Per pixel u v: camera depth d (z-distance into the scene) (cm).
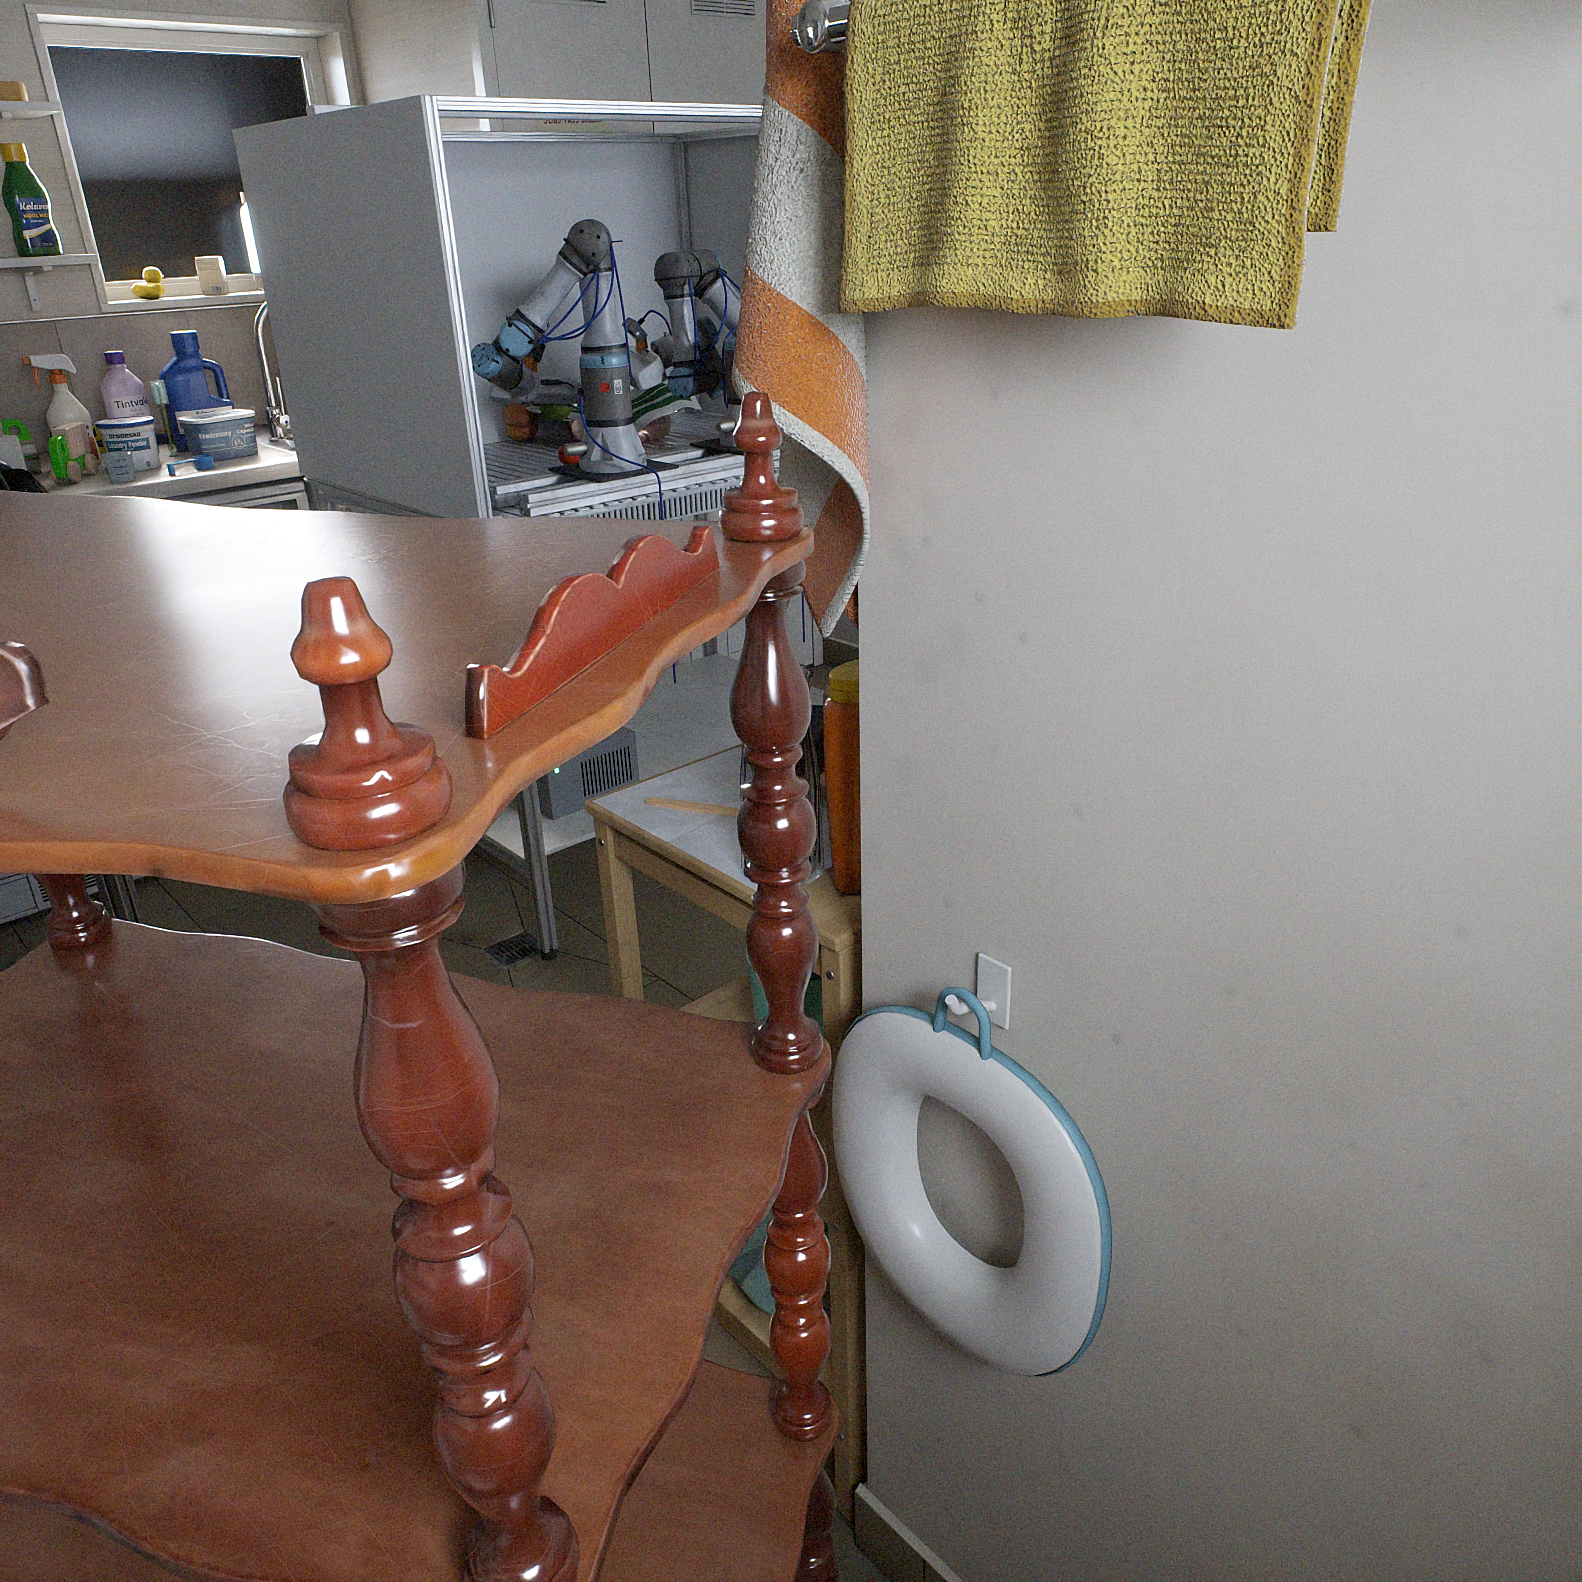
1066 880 87.6
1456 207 56.8
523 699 44.8
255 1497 56.0
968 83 63.3
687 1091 80.7
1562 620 58.7
